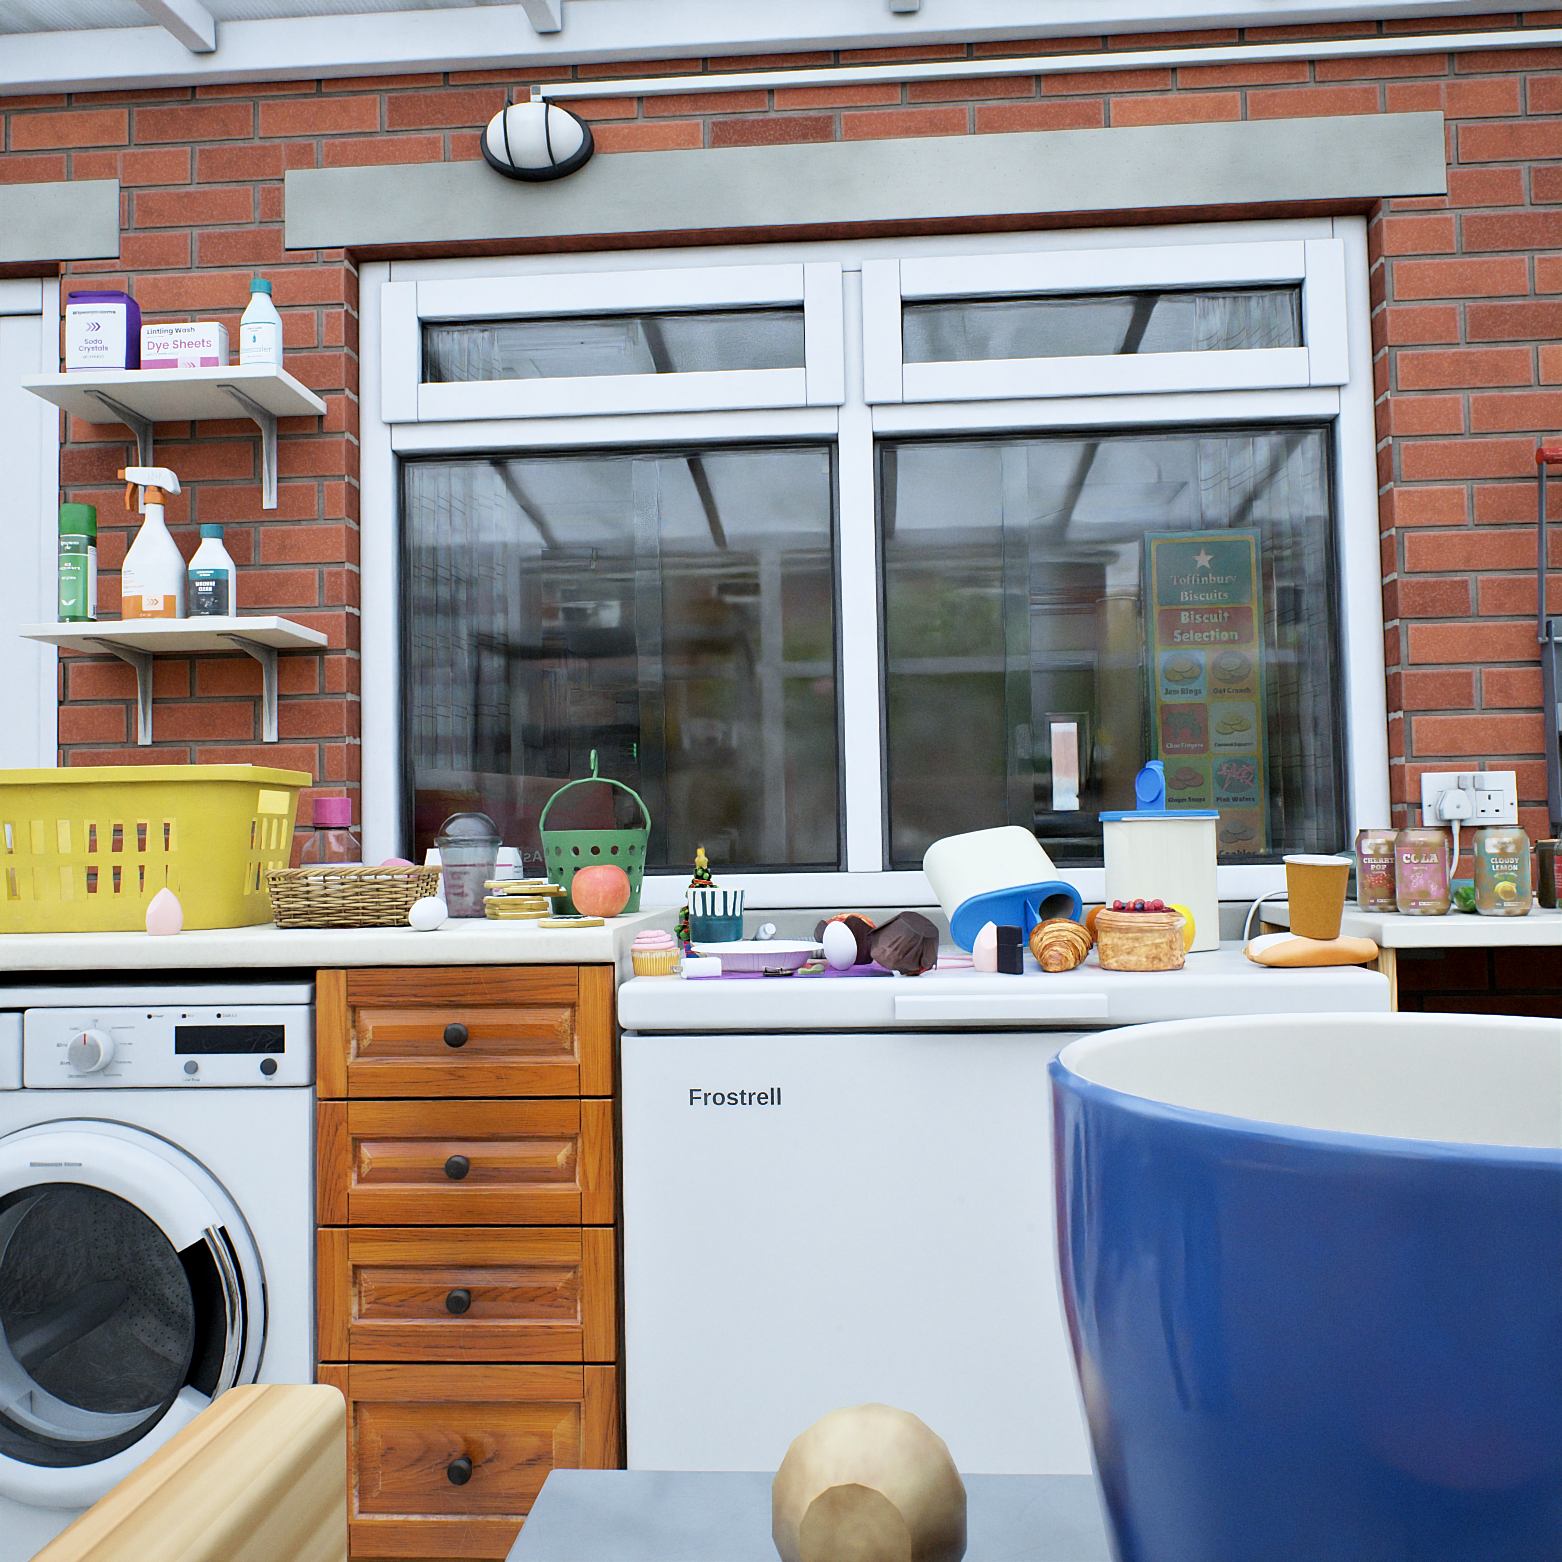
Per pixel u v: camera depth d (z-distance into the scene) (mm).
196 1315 1706
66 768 1815
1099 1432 208
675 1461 1604
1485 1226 160
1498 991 2198
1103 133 2297
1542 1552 159
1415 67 2270
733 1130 1617
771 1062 1618
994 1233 1593
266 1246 1720
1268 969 1641
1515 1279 159
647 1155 1622
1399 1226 165
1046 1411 1580
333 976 1711
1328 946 1657
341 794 2329
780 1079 1617
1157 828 1866
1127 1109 194
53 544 2435
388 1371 1685
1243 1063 277
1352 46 2258
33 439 2465
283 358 2371
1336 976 1582
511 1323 1681
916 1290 1595
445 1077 1697
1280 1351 173
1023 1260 1589
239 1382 1689
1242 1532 180
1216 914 1917
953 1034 1607
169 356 2261
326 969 1714
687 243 2379
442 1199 1690
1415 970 2203
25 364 2473
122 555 2374
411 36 2334
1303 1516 173
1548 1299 158
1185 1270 184
